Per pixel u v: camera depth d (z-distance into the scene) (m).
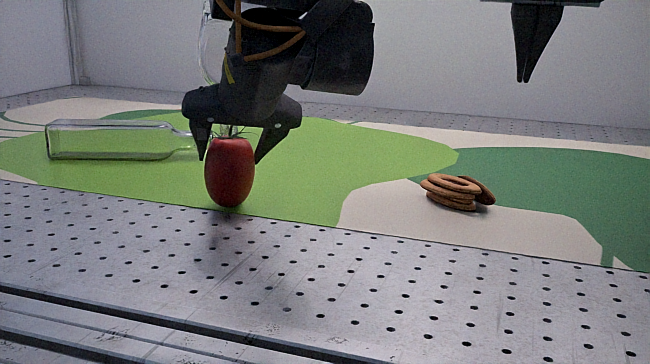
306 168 0.772
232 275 0.482
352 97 1.201
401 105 1.174
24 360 0.299
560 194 0.693
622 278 0.492
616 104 1.052
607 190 0.711
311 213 0.617
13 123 0.985
